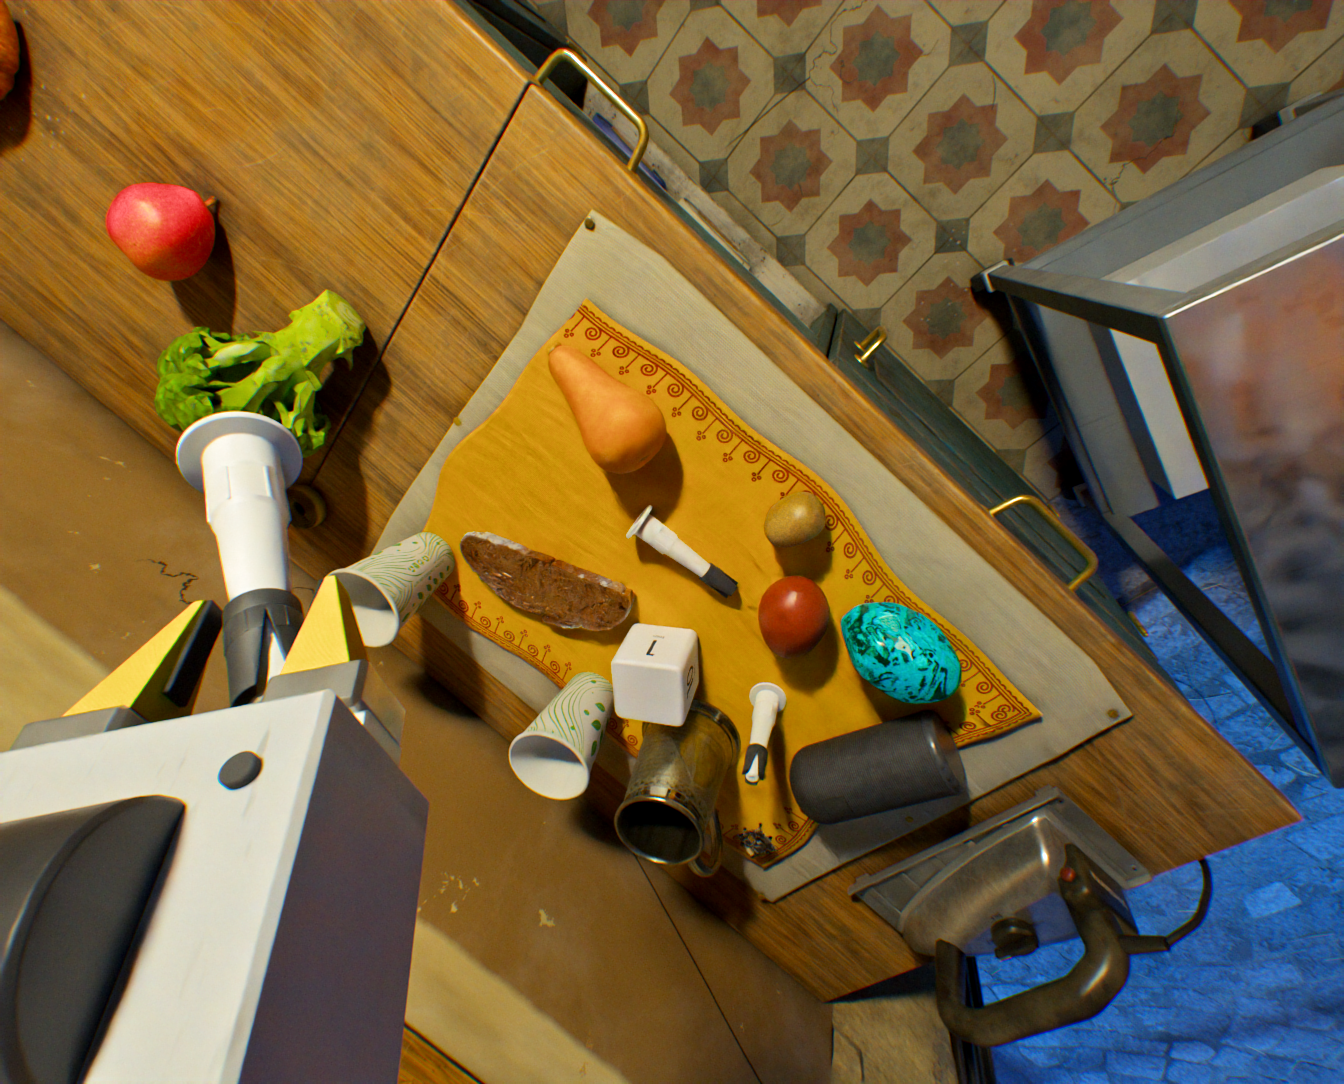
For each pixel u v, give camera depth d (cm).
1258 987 164.0
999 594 52.8
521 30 90.9
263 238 58.0
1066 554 80.1
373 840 12.0
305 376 55.8
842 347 74.9
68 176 60.7
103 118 57.3
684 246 49.0
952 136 109.3
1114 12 98.0
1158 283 84.2
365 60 49.6
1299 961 157.7
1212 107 99.4
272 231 57.5
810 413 51.1
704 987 72.5
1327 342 44.5
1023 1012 52.0
